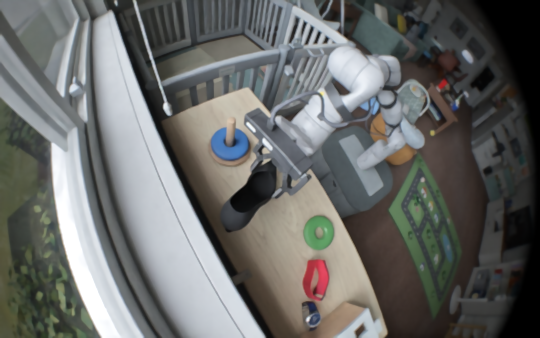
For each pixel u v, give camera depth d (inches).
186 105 52.75
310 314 14.59
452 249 37.75
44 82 6.84
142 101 14.67
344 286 17.29
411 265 38.12
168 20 48.65
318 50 30.19
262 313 16.71
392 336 30.91
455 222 41.62
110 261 8.47
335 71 9.70
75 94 12.89
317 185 21.03
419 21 54.13
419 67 80.01
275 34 69.03
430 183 47.01
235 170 21.43
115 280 7.93
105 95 15.12
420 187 46.34
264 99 39.74
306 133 12.34
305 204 20.31
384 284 37.14
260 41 61.76
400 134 22.58
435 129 57.68
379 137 44.66
